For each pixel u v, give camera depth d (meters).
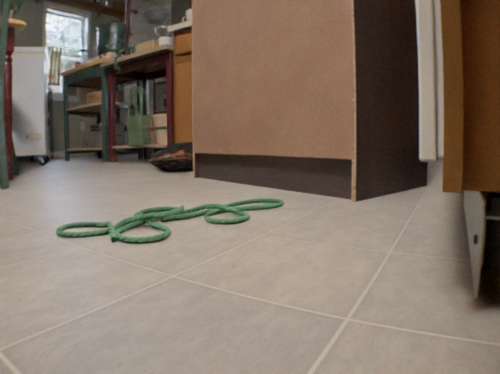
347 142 0.961
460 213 0.762
